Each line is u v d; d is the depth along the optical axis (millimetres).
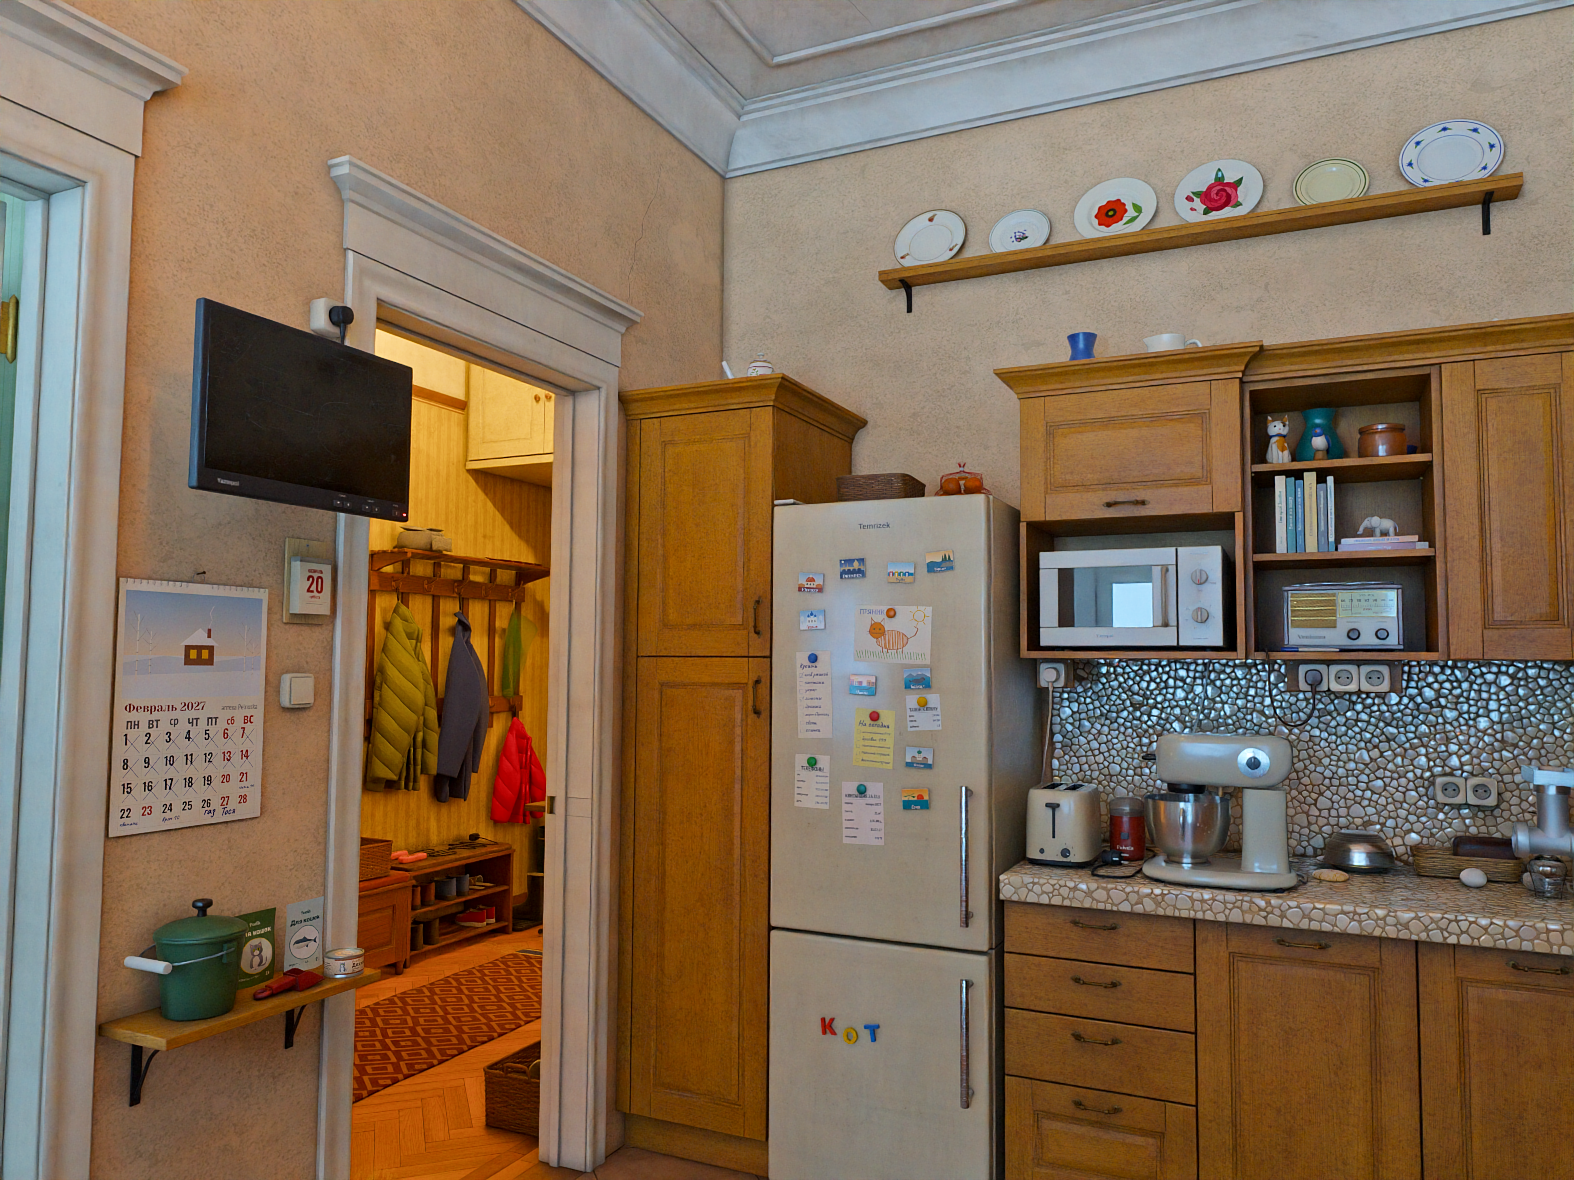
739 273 3885
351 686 2339
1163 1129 2570
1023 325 3438
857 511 2937
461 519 5940
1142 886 2592
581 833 3134
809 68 3512
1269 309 3136
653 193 3496
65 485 1817
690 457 3228
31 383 1854
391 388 2200
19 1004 1789
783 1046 2937
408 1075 3752
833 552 2959
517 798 6123
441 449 5812
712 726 3144
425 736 5429
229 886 2077
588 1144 3071
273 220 2196
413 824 5578
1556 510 2530
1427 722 2901
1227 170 3198
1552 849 2401
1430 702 2901
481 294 2732
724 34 3326
